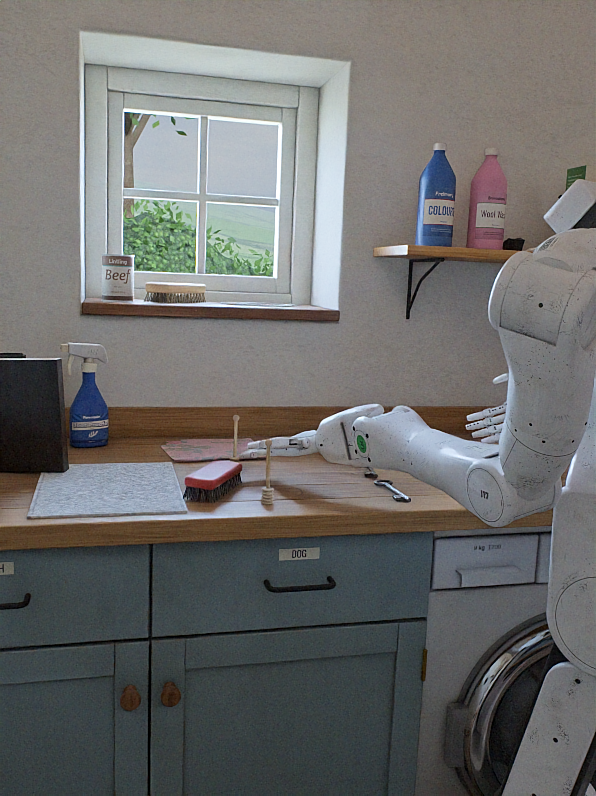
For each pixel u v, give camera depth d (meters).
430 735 1.431
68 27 1.598
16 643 1.182
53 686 1.215
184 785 1.299
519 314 0.818
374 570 1.312
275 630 1.293
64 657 1.204
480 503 0.976
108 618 1.211
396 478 1.484
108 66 1.869
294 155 2.032
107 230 1.949
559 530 0.996
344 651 1.324
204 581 1.240
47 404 1.380
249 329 1.798
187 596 1.237
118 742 1.250
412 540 1.320
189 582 1.234
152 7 1.632
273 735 1.325
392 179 1.822
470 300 1.923
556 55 1.872
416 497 1.357
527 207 1.919
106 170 1.908
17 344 1.677
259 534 1.216
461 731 1.411
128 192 1.954
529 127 1.885
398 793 1.399
